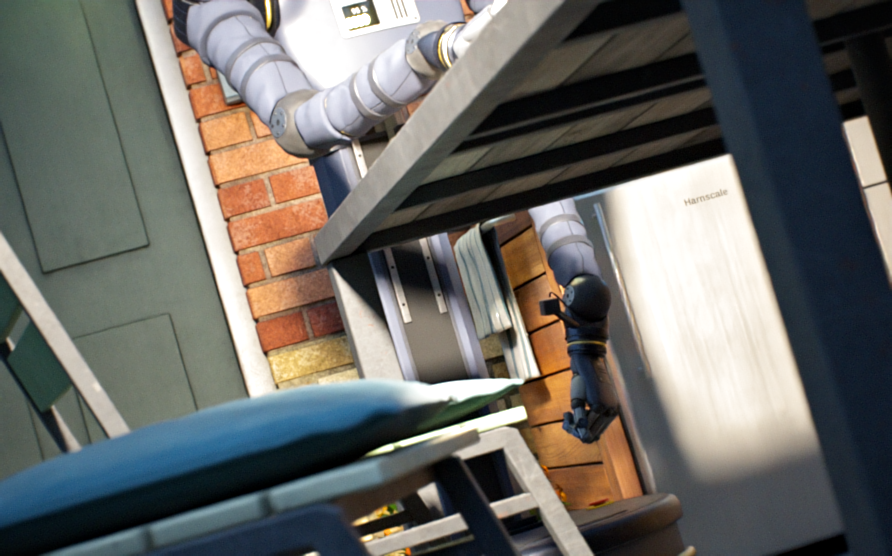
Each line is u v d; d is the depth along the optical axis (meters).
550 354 3.961
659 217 3.763
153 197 4.325
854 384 1.034
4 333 2.152
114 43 4.350
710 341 3.752
